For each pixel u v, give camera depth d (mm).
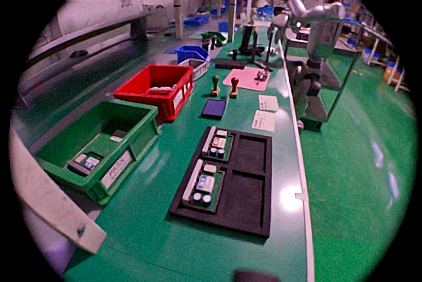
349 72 1338
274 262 268
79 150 426
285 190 368
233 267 263
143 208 334
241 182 372
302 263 265
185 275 254
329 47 892
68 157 398
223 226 298
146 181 379
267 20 2318
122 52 1088
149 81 679
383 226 1041
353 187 1292
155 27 1642
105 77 790
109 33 3277
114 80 762
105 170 311
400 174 1371
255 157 425
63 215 202
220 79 770
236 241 293
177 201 327
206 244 289
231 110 590
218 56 1009
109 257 266
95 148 439
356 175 1378
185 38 1351
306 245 287
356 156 1539
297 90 1068
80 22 2579
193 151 447
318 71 1017
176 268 261
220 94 670
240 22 2055
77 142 416
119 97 497
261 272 105
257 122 540
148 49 1121
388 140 1718
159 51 1081
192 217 306
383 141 1704
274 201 349
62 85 744
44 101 640
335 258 928
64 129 375
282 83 756
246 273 106
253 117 562
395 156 1539
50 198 182
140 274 251
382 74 3360
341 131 1808
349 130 1825
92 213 321
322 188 1291
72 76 818
